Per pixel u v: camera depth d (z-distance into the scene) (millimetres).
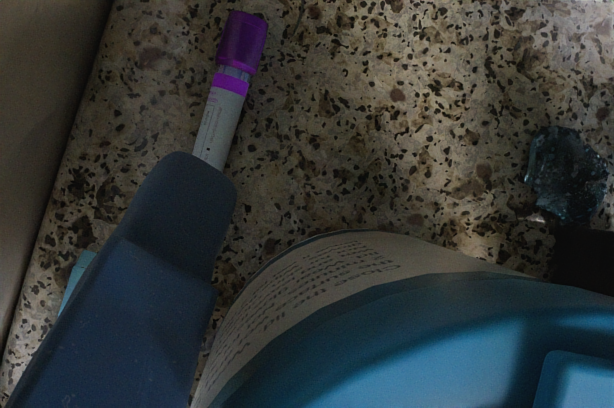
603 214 230
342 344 72
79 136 213
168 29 215
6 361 213
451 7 223
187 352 73
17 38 162
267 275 177
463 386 64
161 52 215
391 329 70
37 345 213
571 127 228
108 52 213
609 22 228
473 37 224
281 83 218
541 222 228
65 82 208
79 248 214
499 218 227
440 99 224
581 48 228
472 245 226
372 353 64
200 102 216
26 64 173
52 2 177
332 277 121
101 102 213
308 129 220
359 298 95
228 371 104
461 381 64
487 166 226
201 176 109
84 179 213
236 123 209
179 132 216
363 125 221
